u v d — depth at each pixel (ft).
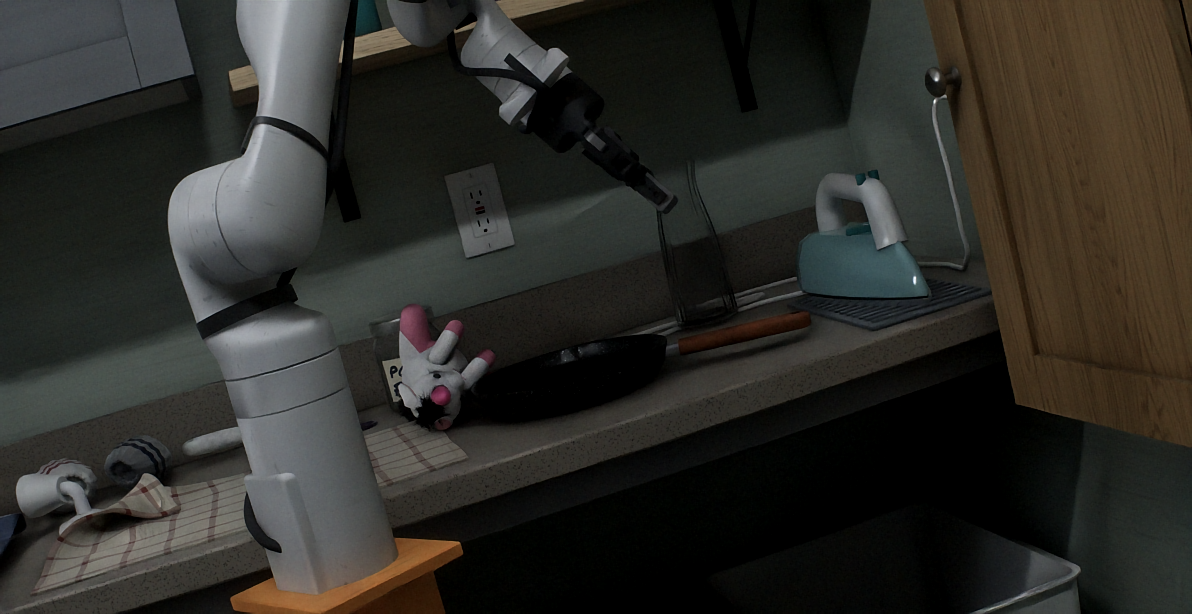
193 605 4.449
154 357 6.044
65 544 4.789
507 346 6.351
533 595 6.506
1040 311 4.610
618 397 5.038
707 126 6.575
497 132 6.345
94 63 4.953
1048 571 5.554
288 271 3.770
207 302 3.535
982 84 4.563
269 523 3.597
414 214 6.279
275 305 3.592
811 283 5.749
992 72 4.481
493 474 4.551
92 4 4.963
